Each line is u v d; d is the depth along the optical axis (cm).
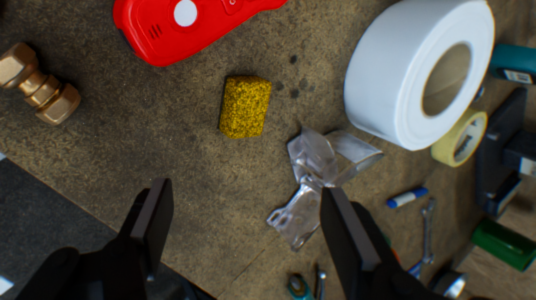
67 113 15.9
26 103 17.1
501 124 49.5
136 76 19.6
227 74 22.8
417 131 28.4
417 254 57.0
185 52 15.7
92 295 9.1
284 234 30.9
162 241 11.8
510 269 93.8
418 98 26.3
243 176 27.5
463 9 24.6
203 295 162.0
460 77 29.6
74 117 18.7
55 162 19.1
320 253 39.3
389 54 25.5
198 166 24.7
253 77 22.8
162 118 21.6
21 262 118.5
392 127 26.6
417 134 28.6
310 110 28.6
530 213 71.0
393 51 25.3
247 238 31.0
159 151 22.4
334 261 10.5
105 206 21.9
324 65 27.4
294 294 36.5
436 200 51.9
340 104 30.4
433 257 59.0
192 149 23.8
